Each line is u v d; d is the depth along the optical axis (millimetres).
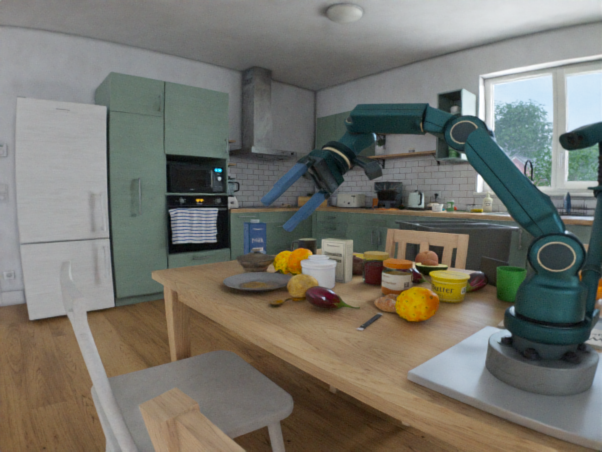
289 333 654
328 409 1420
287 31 2871
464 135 469
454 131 477
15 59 2455
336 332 660
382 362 537
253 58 3487
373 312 777
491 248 1791
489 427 364
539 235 431
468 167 3218
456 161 3222
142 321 2423
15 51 2442
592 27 2308
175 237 2874
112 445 640
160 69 3279
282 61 3577
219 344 2075
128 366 1746
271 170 4284
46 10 2230
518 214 439
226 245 3278
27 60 2519
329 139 4054
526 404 381
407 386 463
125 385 884
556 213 420
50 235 2287
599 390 392
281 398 855
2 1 1913
